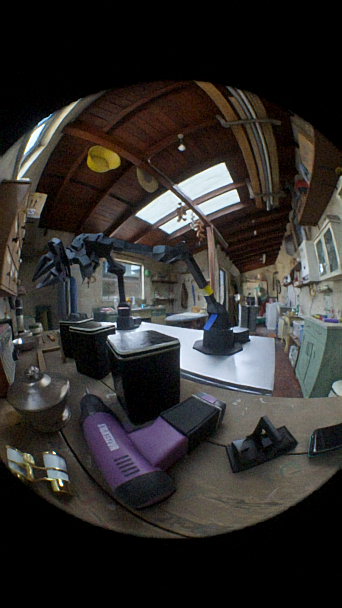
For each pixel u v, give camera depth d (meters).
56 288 1.800
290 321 2.146
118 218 2.006
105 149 0.586
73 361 0.371
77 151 0.531
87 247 0.372
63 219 1.480
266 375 0.293
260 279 6.826
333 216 0.492
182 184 1.585
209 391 0.263
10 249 0.254
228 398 0.231
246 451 0.092
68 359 0.379
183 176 1.302
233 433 0.141
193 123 0.497
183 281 4.365
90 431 0.099
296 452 0.061
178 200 1.964
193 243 3.307
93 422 0.111
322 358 0.672
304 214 0.972
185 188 1.693
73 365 0.344
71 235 1.887
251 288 7.324
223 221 2.656
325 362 0.648
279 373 1.546
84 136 0.319
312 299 1.701
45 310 1.648
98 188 1.240
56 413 0.113
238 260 5.411
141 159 0.844
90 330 0.281
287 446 0.079
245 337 0.597
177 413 0.150
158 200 1.879
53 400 0.114
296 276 2.407
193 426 0.125
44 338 0.564
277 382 1.352
